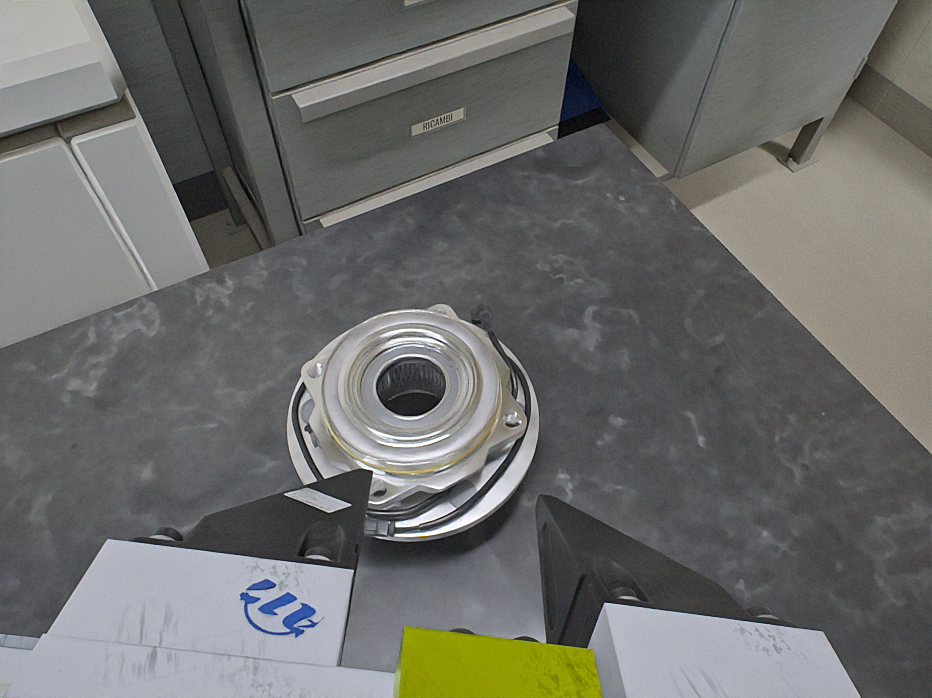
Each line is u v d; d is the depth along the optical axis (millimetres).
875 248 1646
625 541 167
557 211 700
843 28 1384
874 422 576
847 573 508
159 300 633
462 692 94
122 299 812
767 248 1642
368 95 896
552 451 557
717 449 560
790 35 1311
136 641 104
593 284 650
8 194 652
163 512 526
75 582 497
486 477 480
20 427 562
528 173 729
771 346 615
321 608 115
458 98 1012
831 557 515
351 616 487
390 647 477
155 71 1355
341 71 891
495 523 525
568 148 751
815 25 1328
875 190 1750
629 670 116
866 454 560
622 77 1523
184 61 1292
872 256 1632
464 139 1081
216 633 108
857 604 497
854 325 1524
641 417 575
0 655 109
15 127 606
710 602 140
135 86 1357
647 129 1520
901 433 571
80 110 627
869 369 1463
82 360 597
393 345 488
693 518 529
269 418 570
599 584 139
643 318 630
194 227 1652
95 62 599
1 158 626
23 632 479
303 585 119
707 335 621
